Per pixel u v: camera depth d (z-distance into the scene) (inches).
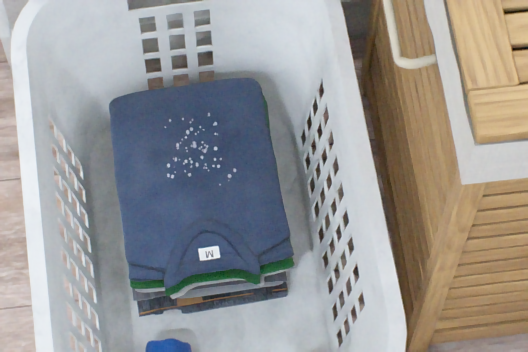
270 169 67.76
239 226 66.77
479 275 60.48
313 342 69.36
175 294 66.99
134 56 70.84
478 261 58.79
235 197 67.32
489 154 48.51
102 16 67.92
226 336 69.47
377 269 59.95
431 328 65.63
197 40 74.84
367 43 71.15
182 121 69.05
